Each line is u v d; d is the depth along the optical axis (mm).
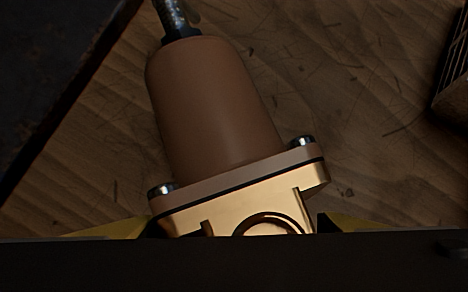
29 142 159
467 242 78
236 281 58
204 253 68
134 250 68
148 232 115
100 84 174
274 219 115
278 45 189
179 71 128
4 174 157
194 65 129
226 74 132
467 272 64
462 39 185
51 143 170
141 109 177
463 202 207
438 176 204
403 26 202
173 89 129
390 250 72
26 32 158
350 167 195
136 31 177
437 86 205
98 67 174
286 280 58
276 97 189
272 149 136
